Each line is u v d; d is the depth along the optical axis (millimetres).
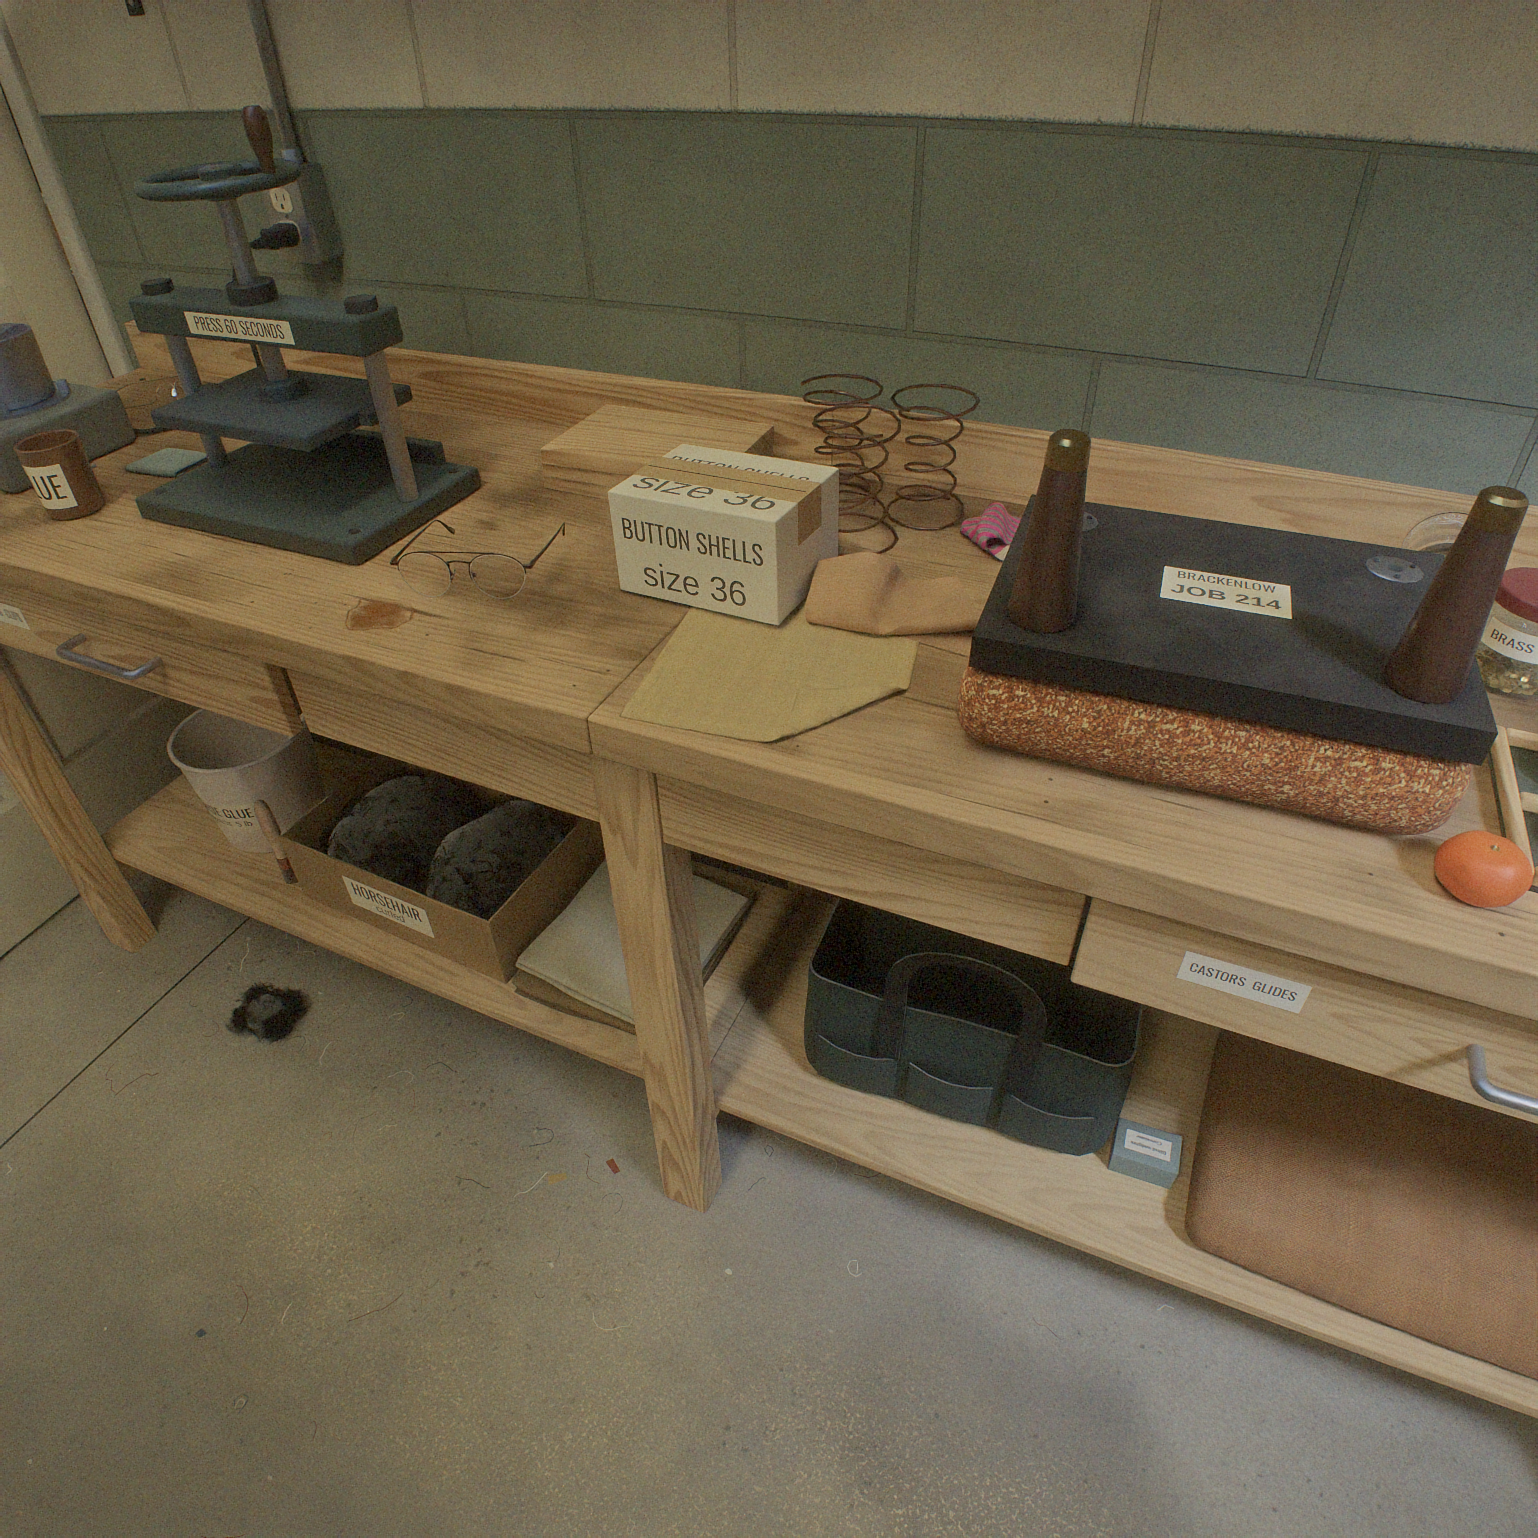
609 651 873
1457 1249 1013
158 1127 1468
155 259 1475
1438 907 619
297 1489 1102
